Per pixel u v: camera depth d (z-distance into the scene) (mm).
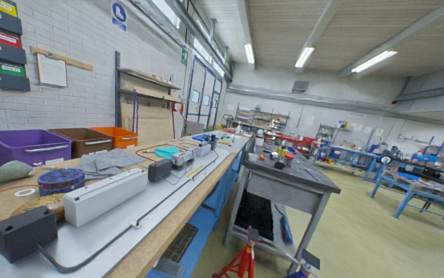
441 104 4094
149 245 330
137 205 427
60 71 1602
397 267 1414
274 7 3275
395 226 2139
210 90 5733
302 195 1027
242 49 5643
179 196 508
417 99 4798
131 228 350
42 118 1591
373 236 1809
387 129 5719
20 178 456
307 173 1049
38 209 279
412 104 4918
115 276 262
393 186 4286
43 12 1412
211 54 4526
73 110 1828
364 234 1812
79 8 1641
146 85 2779
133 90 2139
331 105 6214
